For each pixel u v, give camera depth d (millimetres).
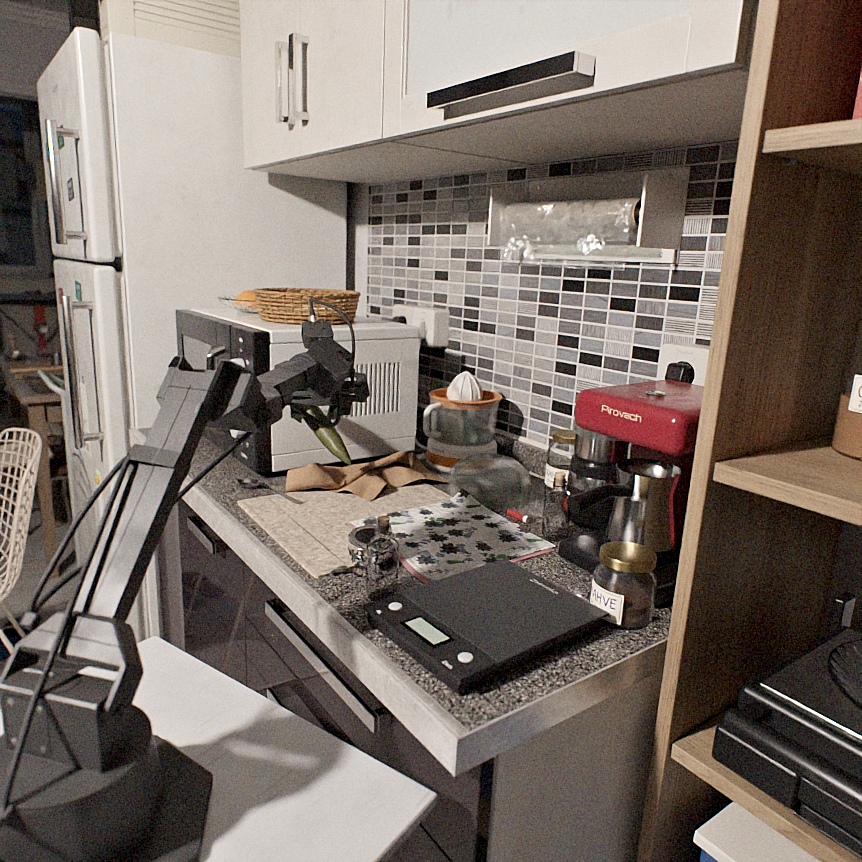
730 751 681
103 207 1423
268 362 1172
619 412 825
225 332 1253
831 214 685
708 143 975
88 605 550
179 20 1529
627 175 1086
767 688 663
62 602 2518
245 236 1611
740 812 787
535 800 675
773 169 606
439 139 1041
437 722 602
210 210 1551
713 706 778
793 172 626
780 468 646
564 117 847
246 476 1236
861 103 602
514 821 662
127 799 516
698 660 731
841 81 640
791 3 567
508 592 792
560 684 663
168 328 1555
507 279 1348
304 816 582
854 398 679
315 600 803
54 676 530
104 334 1479
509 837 663
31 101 5443
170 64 1437
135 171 1443
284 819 578
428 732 616
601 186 1130
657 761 747
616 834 789
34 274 5717
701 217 997
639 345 1111
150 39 1500
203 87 1485
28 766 515
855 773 589
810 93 614
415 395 1374
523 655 685
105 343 1484
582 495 812
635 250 1089
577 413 884
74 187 1514
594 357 1190
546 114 835
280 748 661
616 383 1158
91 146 1386
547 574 898
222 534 1048
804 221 657
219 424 709
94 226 1422
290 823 574
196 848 536
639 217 999
